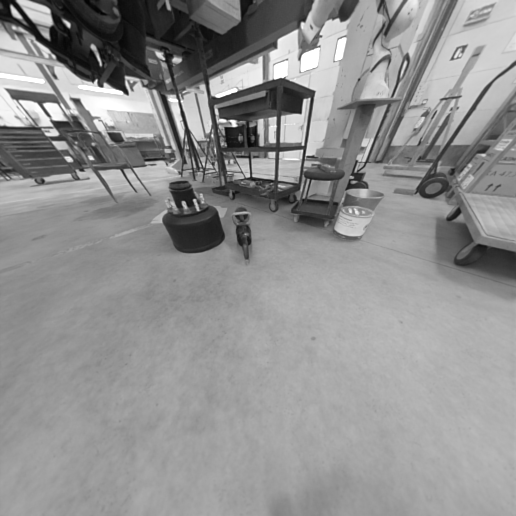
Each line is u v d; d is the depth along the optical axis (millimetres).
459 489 310
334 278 794
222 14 1399
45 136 2961
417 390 433
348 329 578
